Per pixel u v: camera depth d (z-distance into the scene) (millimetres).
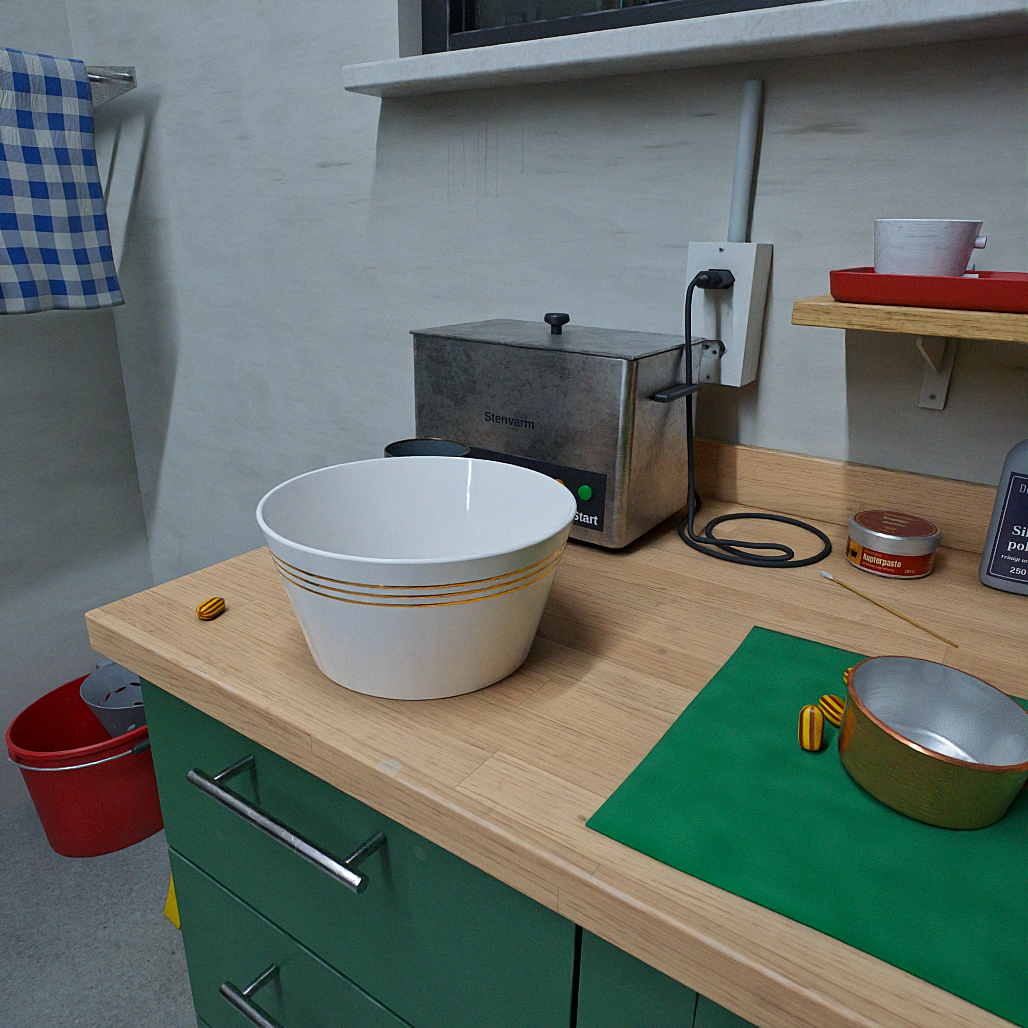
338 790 554
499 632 525
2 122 1171
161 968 1321
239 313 1396
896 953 350
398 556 681
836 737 499
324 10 1108
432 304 1139
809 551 798
